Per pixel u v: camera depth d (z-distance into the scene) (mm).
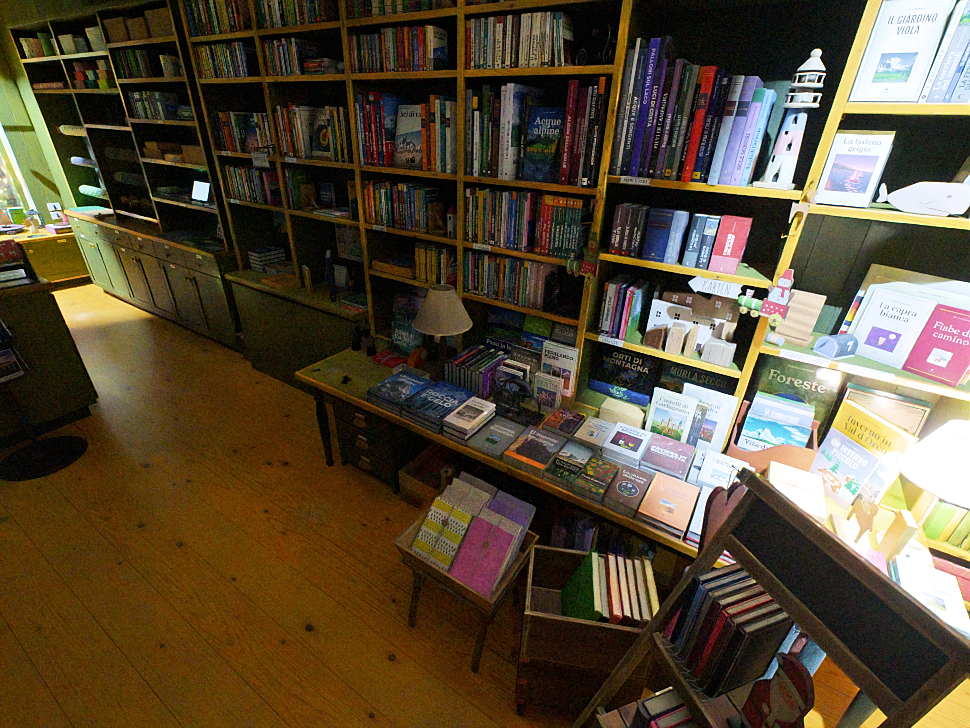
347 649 1749
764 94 1406
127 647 1728
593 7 1615
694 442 1860
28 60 4068
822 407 1800
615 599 1313
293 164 2775
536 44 1696
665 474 1705
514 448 1785
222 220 3376
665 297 1907
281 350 3336
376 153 2298
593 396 2252
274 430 2965
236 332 3716
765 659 973
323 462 2703
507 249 2085
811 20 1471
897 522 1356
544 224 1957
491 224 2098
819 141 1458
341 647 1755
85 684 1612
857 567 786
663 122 1575
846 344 1561
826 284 1716
